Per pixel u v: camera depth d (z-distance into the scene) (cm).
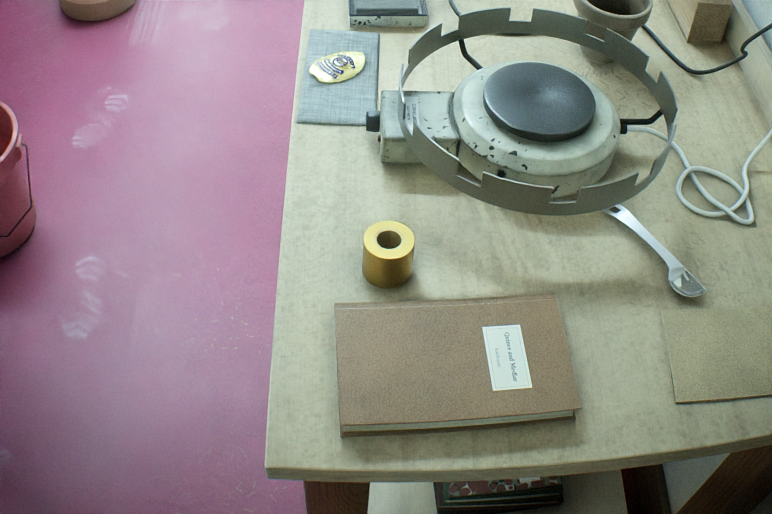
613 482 132.6
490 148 94.6
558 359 75.9
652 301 84.7
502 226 93.0
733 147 104.7
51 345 171.9
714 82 115.8
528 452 70.3
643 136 105.9
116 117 235.1
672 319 82.2
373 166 99.8
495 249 90.3
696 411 73.2
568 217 94.4
